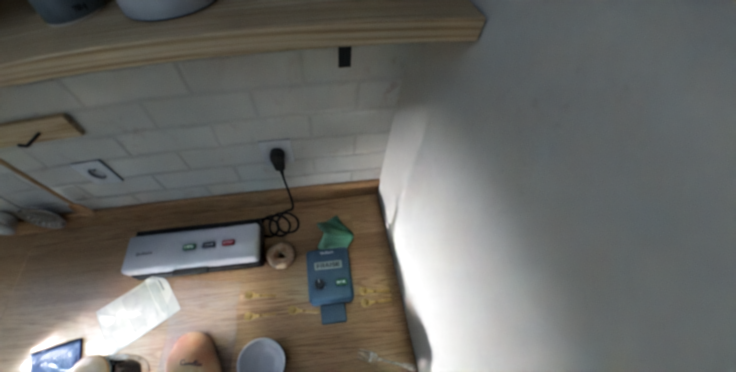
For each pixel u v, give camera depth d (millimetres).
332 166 698
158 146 556
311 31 227
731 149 96
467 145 300
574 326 184
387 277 698
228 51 232
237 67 429
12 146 491
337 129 583
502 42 222
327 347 615
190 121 511
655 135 123
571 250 182
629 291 145
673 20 107
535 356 226
